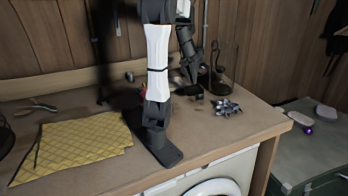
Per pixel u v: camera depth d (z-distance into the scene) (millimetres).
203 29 1186
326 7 1578
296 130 1274
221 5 1188
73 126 732
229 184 856
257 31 1386
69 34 920
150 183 560
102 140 667
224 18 1233
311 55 1752
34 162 602
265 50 1493
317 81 1959
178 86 994
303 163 1055
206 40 1241
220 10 1199
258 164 942
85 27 936
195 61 787
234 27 1291
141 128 710
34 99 874
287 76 1731
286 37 1531
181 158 598
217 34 1258
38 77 918
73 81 987
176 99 896
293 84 1815
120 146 639
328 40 1759
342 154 1115
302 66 1763
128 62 1064
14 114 805
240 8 1253
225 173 872
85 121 756
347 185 1183
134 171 569
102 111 828
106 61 1037
